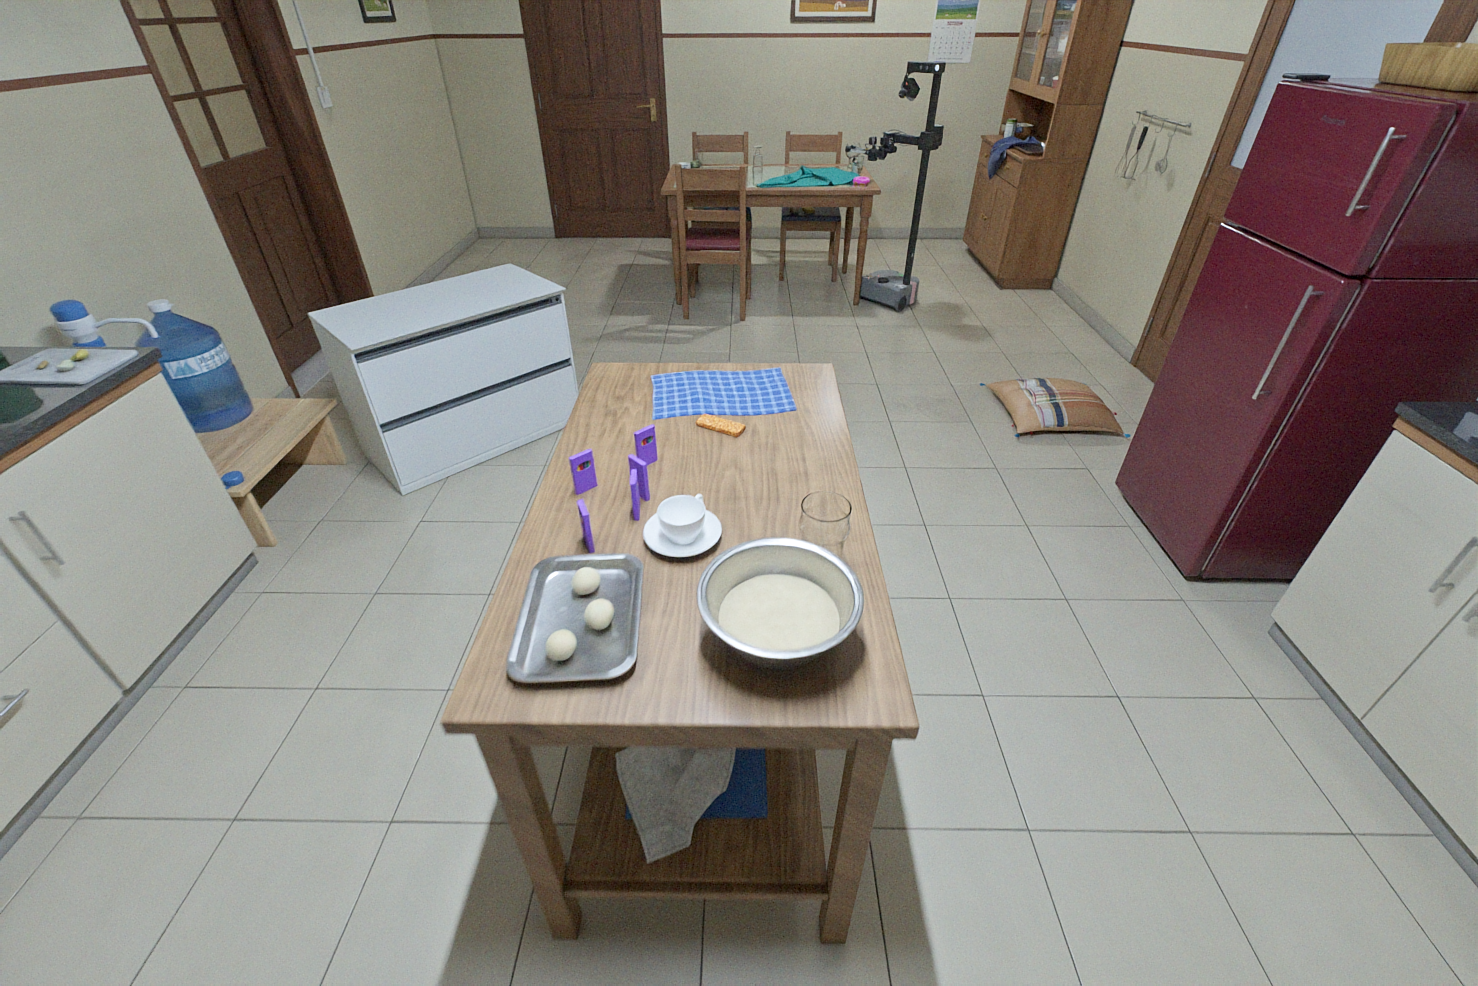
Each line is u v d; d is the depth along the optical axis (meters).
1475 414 1.647
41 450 1.684
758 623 1.072
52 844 1.662
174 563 2.081
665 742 1.054
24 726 1.649
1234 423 2.126
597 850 1.412
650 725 0.973
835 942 1.477
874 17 4.905
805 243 5.745
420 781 1.793
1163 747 1.869
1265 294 2.002
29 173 2.191
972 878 1.592
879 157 4.155
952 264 5.279
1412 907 1.538
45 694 1.698
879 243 5.740
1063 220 4.534
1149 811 1.722
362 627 2.235
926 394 3.543
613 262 5.343
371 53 4.189
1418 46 1.720
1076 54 3.979
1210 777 1.797
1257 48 2.901
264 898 1.561
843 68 5.111
